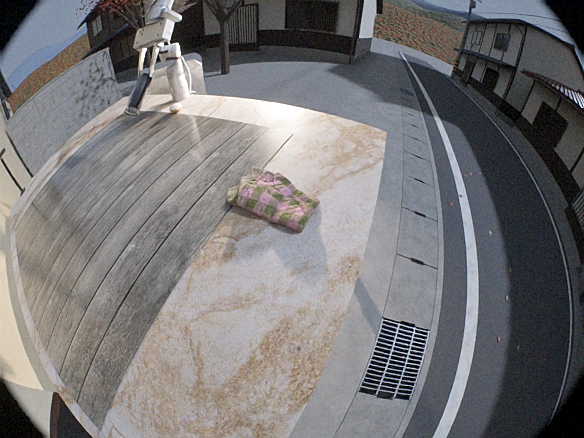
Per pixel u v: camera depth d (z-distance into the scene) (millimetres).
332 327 315
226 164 550
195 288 345
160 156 579
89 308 275
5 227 341
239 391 241
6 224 365
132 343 258
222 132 657
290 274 374
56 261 318
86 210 435
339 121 735
